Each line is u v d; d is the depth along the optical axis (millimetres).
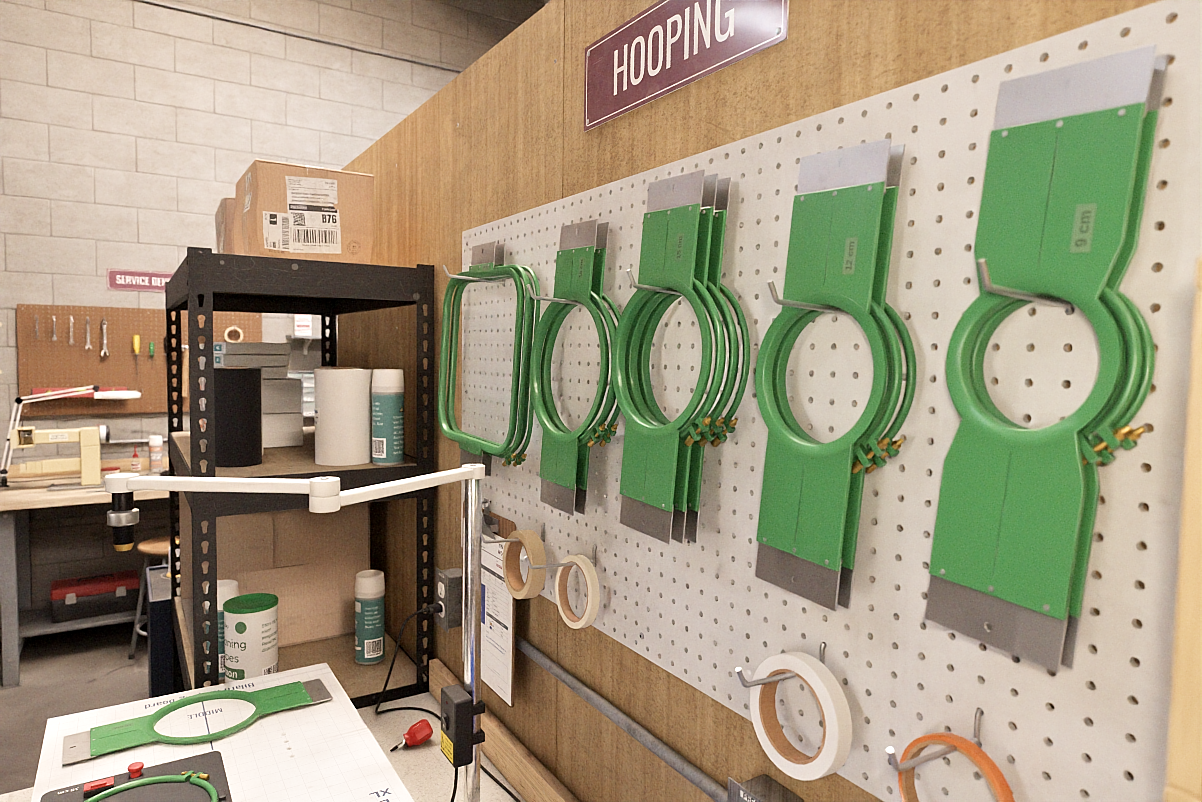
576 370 1080
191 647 1807
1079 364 511
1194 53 453
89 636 4230
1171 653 469
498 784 1277
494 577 1316
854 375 672
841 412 682
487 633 1345
